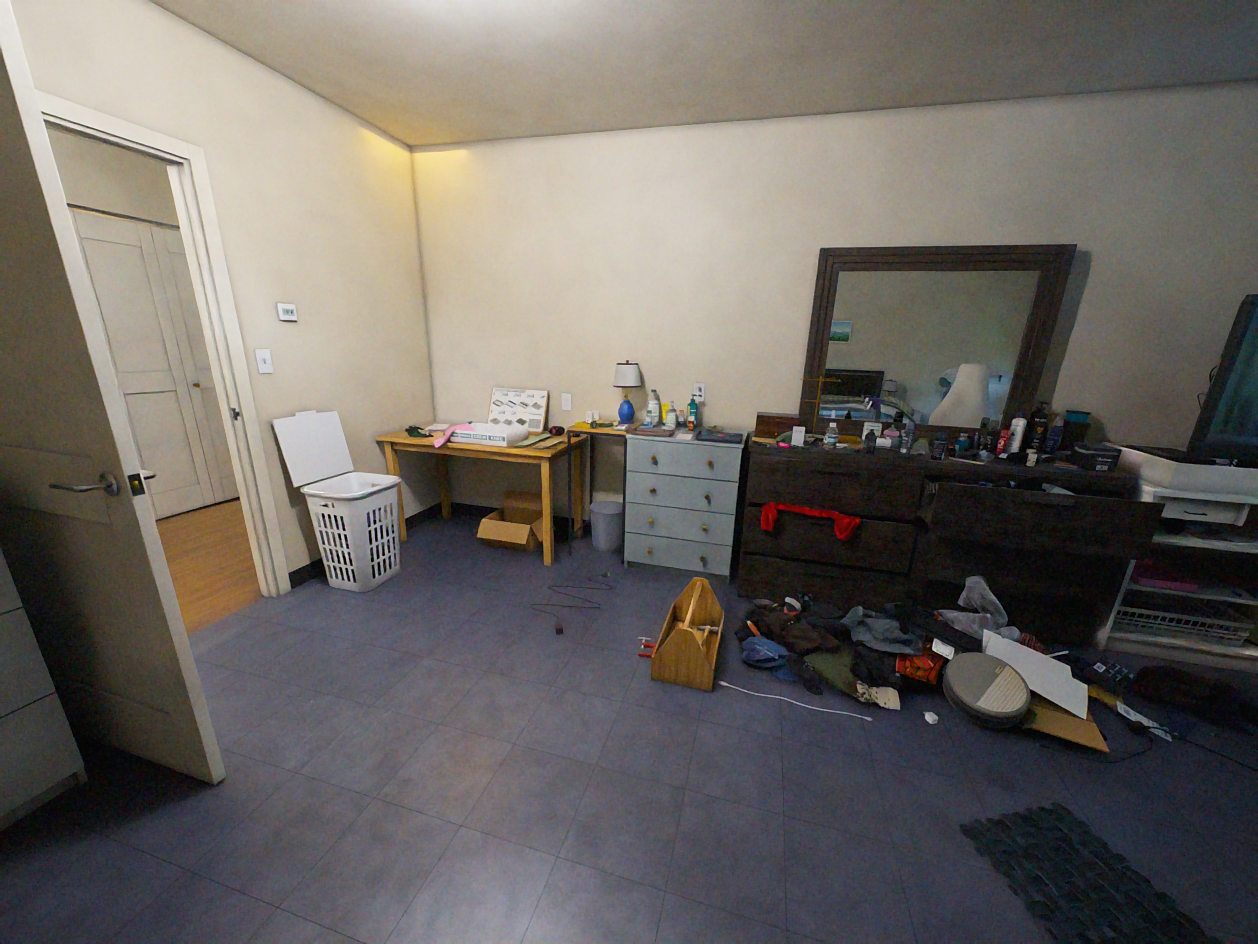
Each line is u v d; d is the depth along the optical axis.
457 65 2.135
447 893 1.203
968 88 2.176
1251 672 2.174
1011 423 2.512
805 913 1.187
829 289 2.617
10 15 0.928
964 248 2.395
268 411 2.371
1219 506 2.037
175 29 1.865
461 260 3.193
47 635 1.513
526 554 3.112
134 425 3.255
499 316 3.230
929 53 1.932
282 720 1.719
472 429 3.033
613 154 2.774
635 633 2.306
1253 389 1.967
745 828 1.391
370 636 2.213
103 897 1.169
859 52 1.941
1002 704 1.752
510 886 1.223
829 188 2.542
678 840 1.351
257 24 1.897
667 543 2.821
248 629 2.234
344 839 1.322
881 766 1.615
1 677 1.258
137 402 3.257
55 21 1.565
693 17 1.768
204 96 1.979
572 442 3.024
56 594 1.430
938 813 1.457
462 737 1.673
